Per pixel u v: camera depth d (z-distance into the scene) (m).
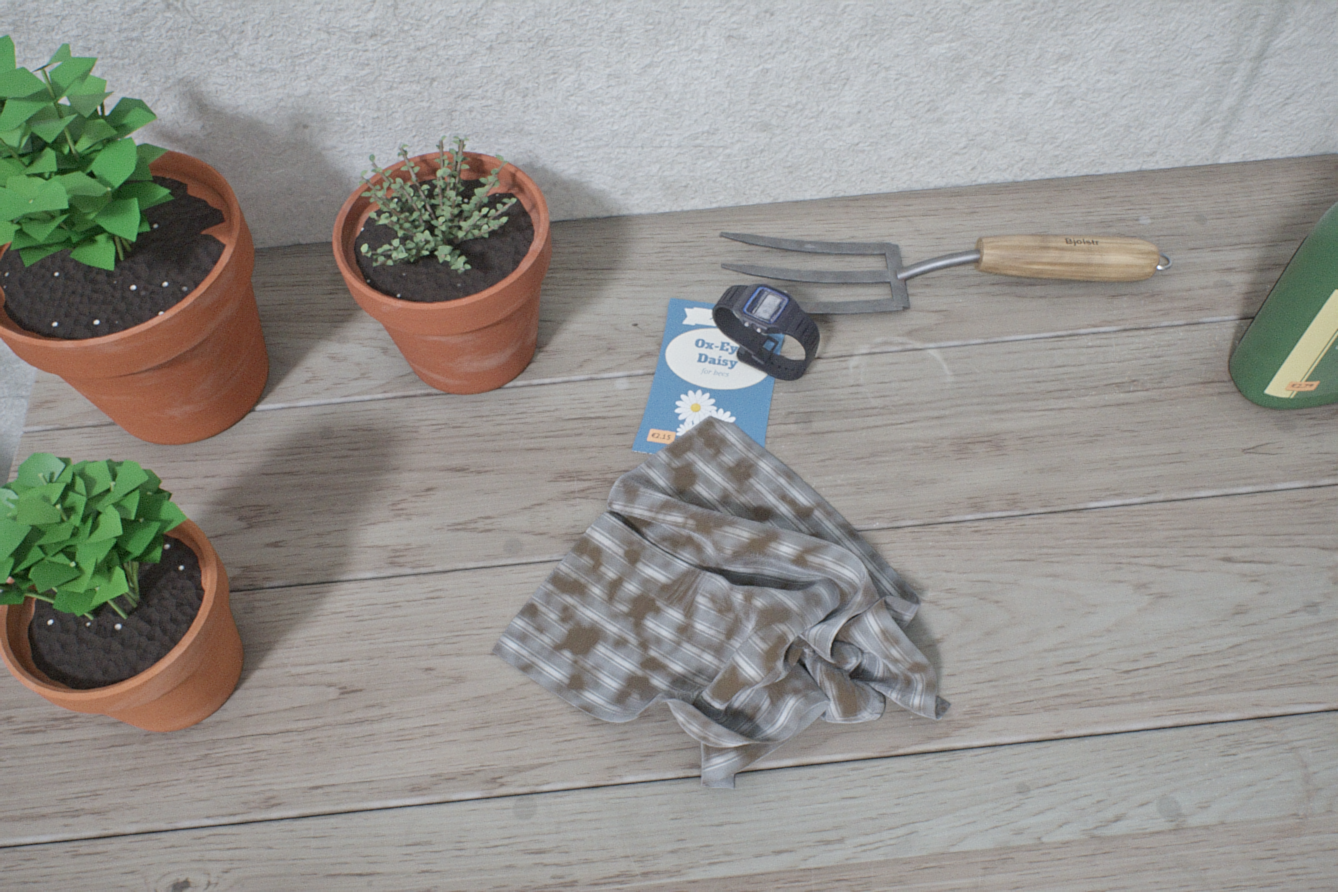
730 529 0.673
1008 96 0.805
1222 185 0.862
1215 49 0.785
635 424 0.758
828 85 0.781
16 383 0.961
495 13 0.710
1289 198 0.853
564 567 0.700
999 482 0.727
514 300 0.690
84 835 0.623
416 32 0.715
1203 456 0.733
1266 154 0.873
